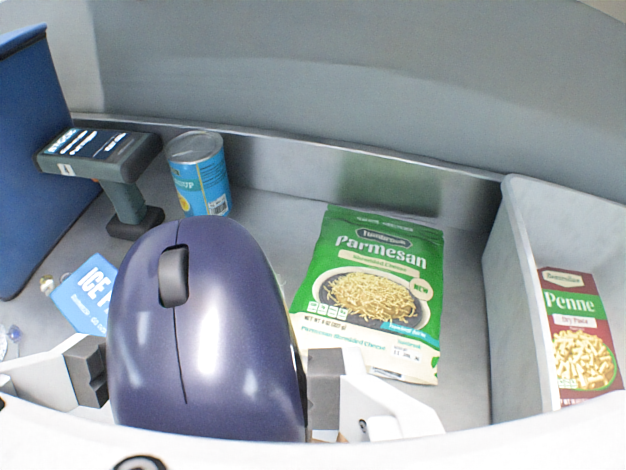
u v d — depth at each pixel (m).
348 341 0.309
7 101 0.274
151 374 0.067
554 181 0.388
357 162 0.425
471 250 0.436
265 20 0.335
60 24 0.368
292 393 0.075
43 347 0.297
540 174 0.388
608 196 0.374
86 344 0.081
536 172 0.388
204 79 0.408
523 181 0.349
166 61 0.396
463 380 0.308
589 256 0.385
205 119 0.456
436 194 0.430
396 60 0.339
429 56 0.325
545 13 0.252
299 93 0.397
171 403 0.064
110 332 0.076
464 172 0.396
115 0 0.336
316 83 0.382
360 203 0.475
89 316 0.311
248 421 0.066
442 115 0.372
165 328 0.072
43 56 0.305
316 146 0.422
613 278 0.345
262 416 0.068
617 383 0.243
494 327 0.326
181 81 0.416
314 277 0.364
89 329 0.301
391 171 0.422
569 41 0.262
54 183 0.382
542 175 0.388
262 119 0.437
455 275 0.405
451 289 0.390
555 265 0.409
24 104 0.300
